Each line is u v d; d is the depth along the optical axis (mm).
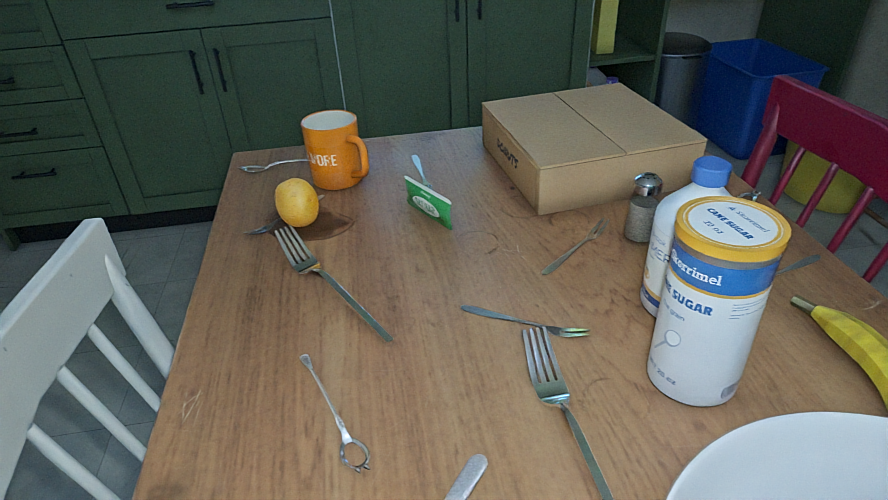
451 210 832
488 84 2117
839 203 2131
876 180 800
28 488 1377
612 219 794
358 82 2034
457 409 546
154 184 2133
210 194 2179
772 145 986
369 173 935
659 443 506
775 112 962
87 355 1732
